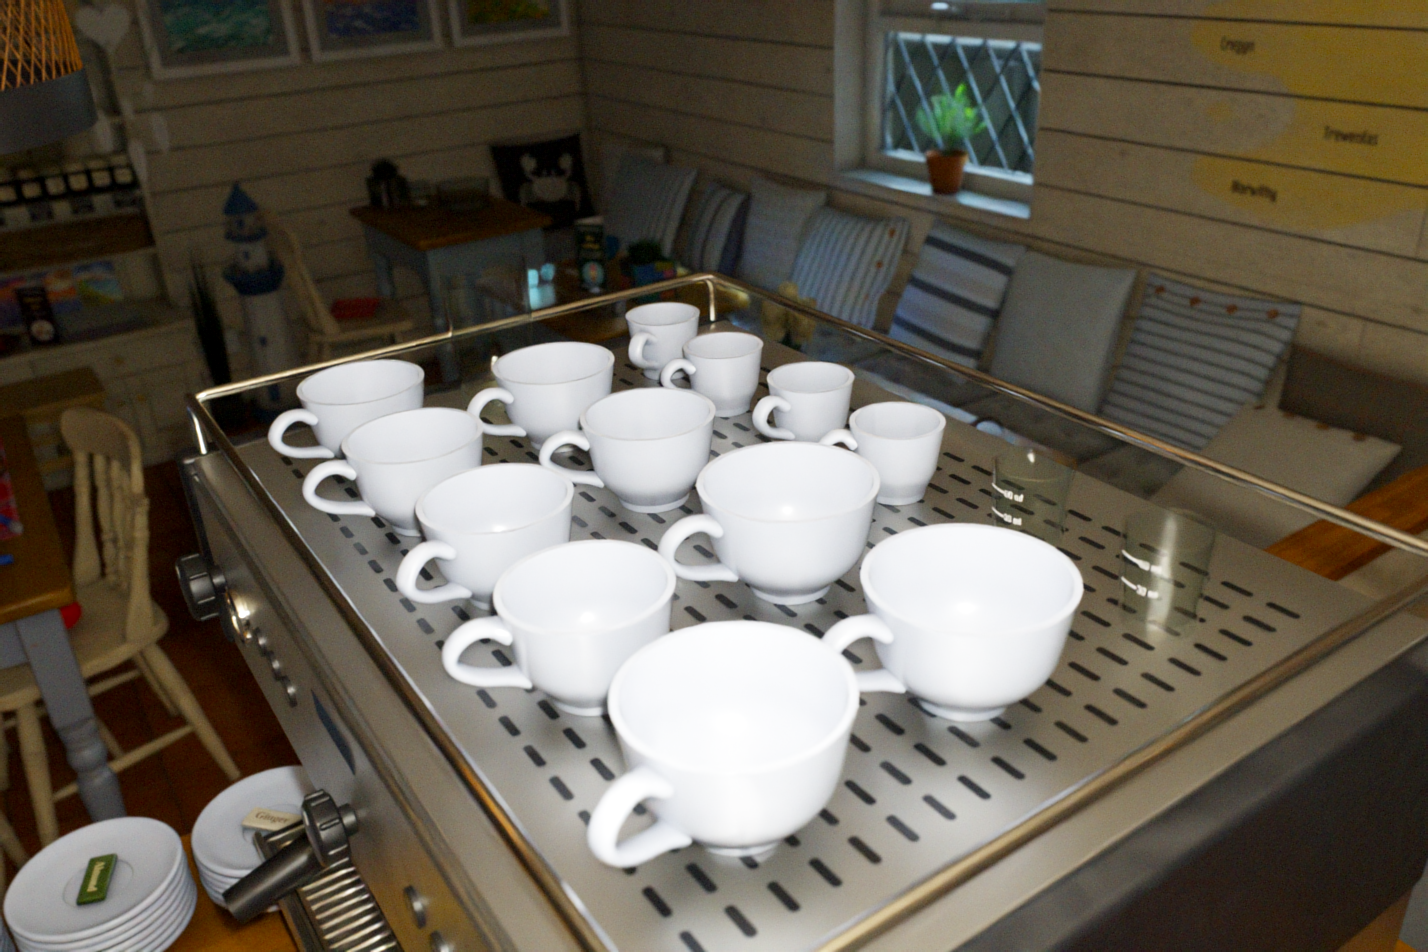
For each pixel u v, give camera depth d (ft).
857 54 12.574
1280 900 1.864
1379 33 7.833
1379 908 2.172
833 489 2.337
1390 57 7.818
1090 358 10.088
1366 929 2.204
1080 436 9.942
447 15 15.697
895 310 12.769
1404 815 2.066
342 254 16.015
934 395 10.876
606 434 2.675
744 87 13.912
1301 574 2.247
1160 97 9.334
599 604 2.088
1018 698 1.809
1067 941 1.493
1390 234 8.144
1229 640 2.063
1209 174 9.168
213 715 9.754
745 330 3.675
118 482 8.407
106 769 7.546
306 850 2.784
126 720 9.745
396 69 15.566
